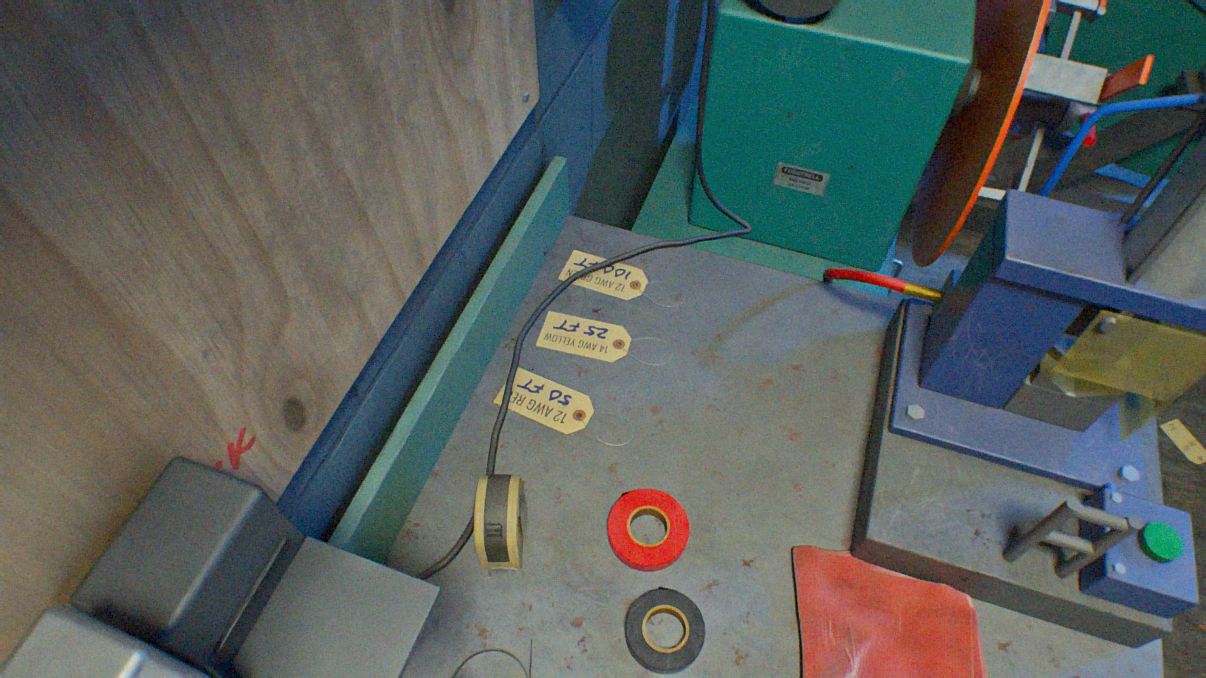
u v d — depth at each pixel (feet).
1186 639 4.956
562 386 2.823
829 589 2.325
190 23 1.146
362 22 1.568
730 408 2.772
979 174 3.287
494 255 2.883
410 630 1.349
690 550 2.454
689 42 5.403
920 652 2.240
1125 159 7.044
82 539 1.222
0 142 0.916
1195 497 5.576
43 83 0.948
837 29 3.554
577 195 3.743
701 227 4.868
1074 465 2.362
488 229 2.751
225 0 1.200
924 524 2.300
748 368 2.877
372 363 2.184
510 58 2.342
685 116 5.542
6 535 1.077
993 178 7.137
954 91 3.555
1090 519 1.917
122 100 1.070
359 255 1.822
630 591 2.374
